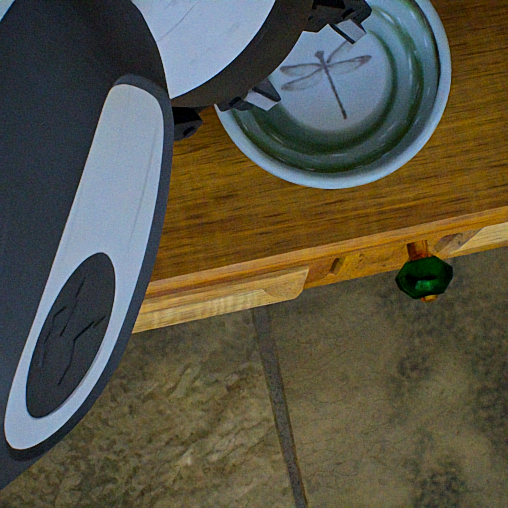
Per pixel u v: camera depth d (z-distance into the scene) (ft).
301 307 3.716
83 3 0.826
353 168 1.904
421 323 3.709
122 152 0.869
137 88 0.876
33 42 0.794
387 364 3.697
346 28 1.695
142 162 0.903
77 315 0.879
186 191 1.959
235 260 1.947
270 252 1.948
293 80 1.948
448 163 1.961
